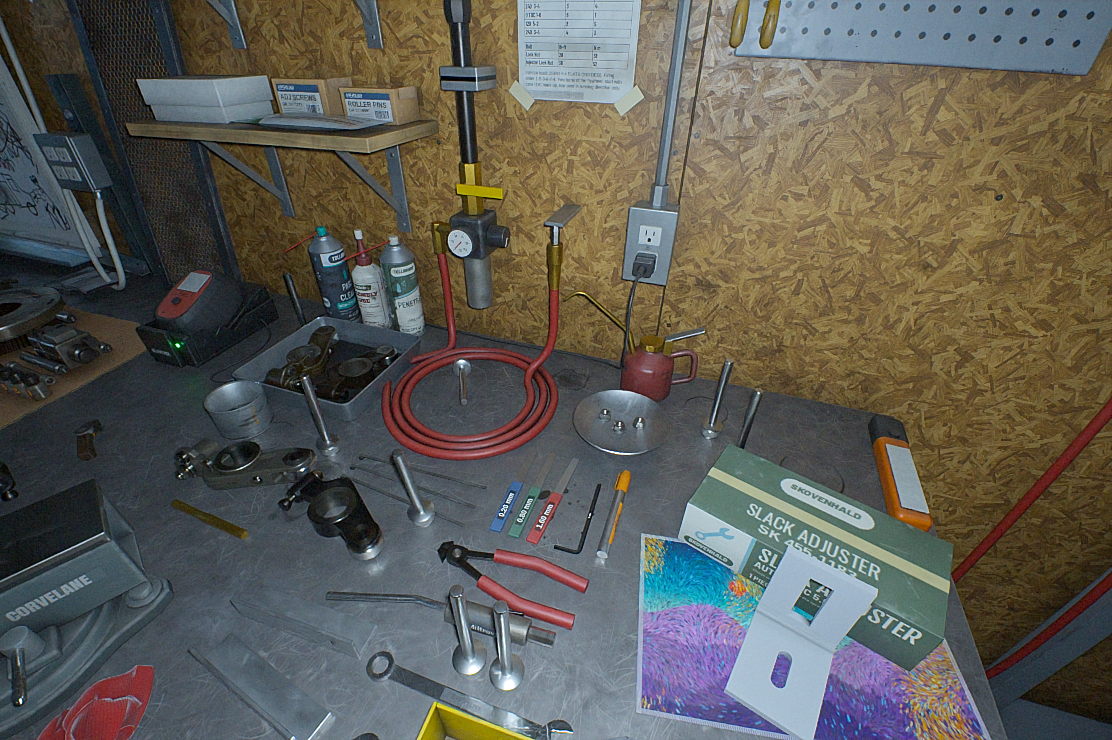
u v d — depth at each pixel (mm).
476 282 844
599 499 643
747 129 643
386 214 916
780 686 454
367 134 658
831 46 551
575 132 719
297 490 612
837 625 458
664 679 459
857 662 472
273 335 981
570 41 651
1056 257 602
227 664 457
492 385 850
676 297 813
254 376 833
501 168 789
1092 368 657
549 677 461
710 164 682
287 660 469
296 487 614
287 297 1125
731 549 540
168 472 669
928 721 428
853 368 778
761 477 583
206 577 540
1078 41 477
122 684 442
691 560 567
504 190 809
